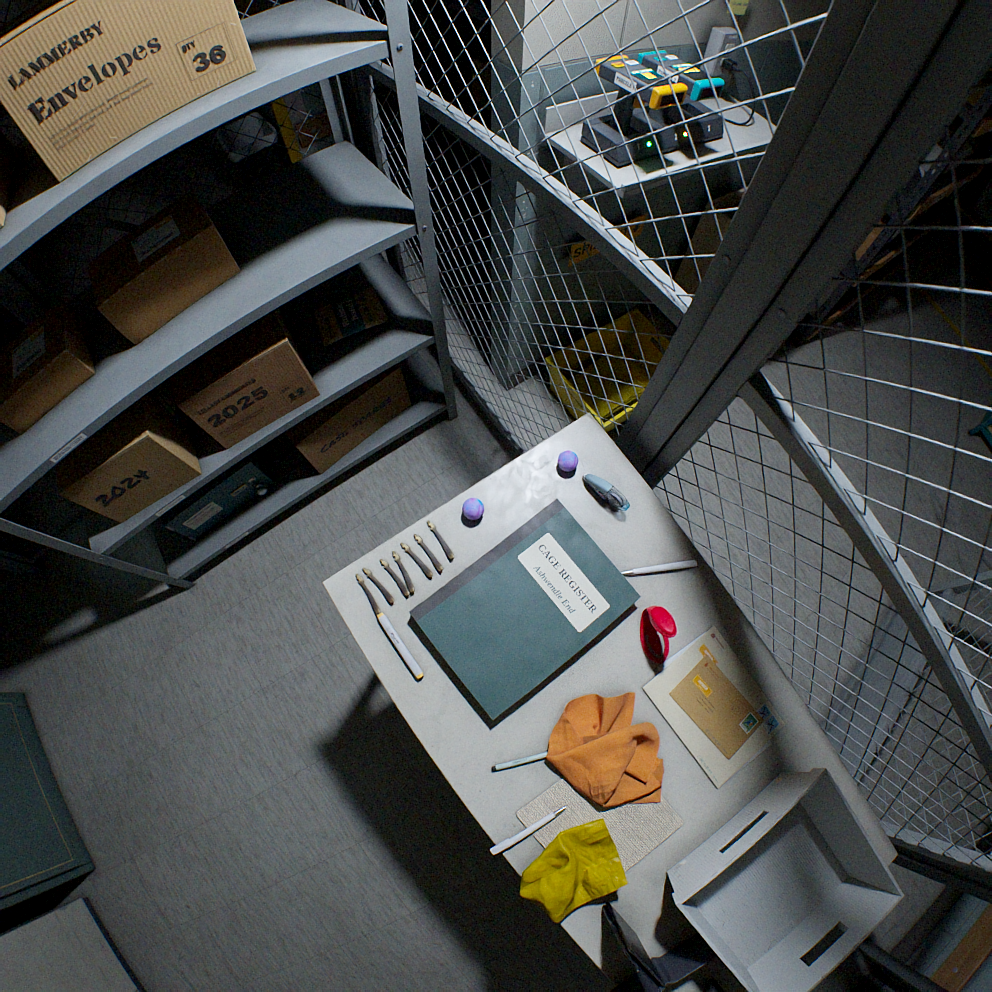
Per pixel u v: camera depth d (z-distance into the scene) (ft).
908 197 3.562
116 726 4.515
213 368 3.201
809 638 4.942
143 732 4.519
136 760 4.393
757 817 2.077
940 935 3.034
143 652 4.848
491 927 3.916
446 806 4.405
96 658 4.783
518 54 2.179
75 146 1.415
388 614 2.490
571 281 4.686
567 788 2.176
